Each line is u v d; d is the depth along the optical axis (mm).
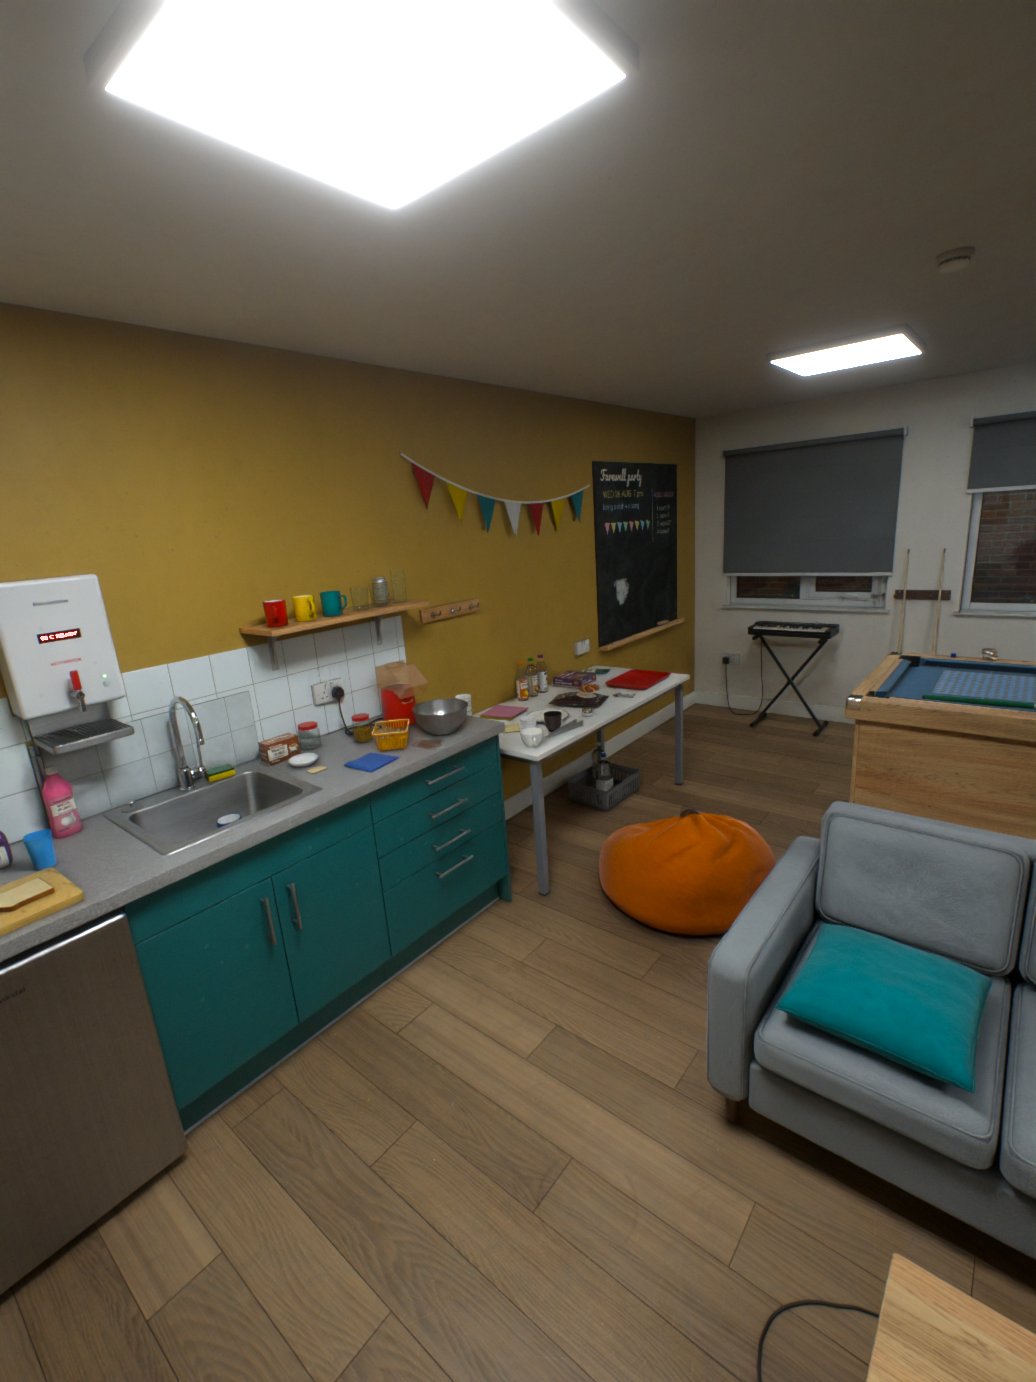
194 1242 1647
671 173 1368
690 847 2607
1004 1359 1001
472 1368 1361
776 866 2094
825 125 1234
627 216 1552
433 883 2587
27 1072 1514
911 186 1508
